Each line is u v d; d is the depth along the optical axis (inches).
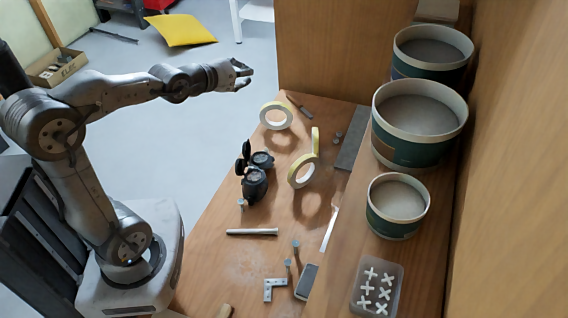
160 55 131.27
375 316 20.06
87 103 22.76
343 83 59.80
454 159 27.44
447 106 27.37
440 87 27.21
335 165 50.17
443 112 26.81
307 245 42.71
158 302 32.04
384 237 23.07
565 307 8.30
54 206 30.19
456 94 26.31
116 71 125.52
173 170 94.18
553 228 9.80
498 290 12.71
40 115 20.46
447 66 28.95
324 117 57.56
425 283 21.19
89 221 26.40
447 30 32.59
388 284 21.23
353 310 20.33
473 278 16.08
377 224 22.61
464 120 24.85
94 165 96.43
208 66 30.70
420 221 22.02
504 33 22.24
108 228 27.89
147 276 32.63
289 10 54.50
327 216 45.27
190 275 40.79
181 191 89.49
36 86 121.42
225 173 92.82
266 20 125.98
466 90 32.40
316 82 61.53
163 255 33.89
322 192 47.77
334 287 21.24
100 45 137.57
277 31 57.59
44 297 30.22
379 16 50.45
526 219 11.79
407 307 20.32
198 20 147.76
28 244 26.92
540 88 13.49
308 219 45.09
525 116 14.42
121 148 100.30
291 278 40.10
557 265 9.11
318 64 59.03
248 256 42.06
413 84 27.94
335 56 56.98
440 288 20.96
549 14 14.56
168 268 33.16
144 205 37.88
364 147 28.62
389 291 20.60
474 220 18.38
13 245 25.34
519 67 17.03
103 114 23.99
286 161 51.65
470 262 17.20
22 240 26.25
